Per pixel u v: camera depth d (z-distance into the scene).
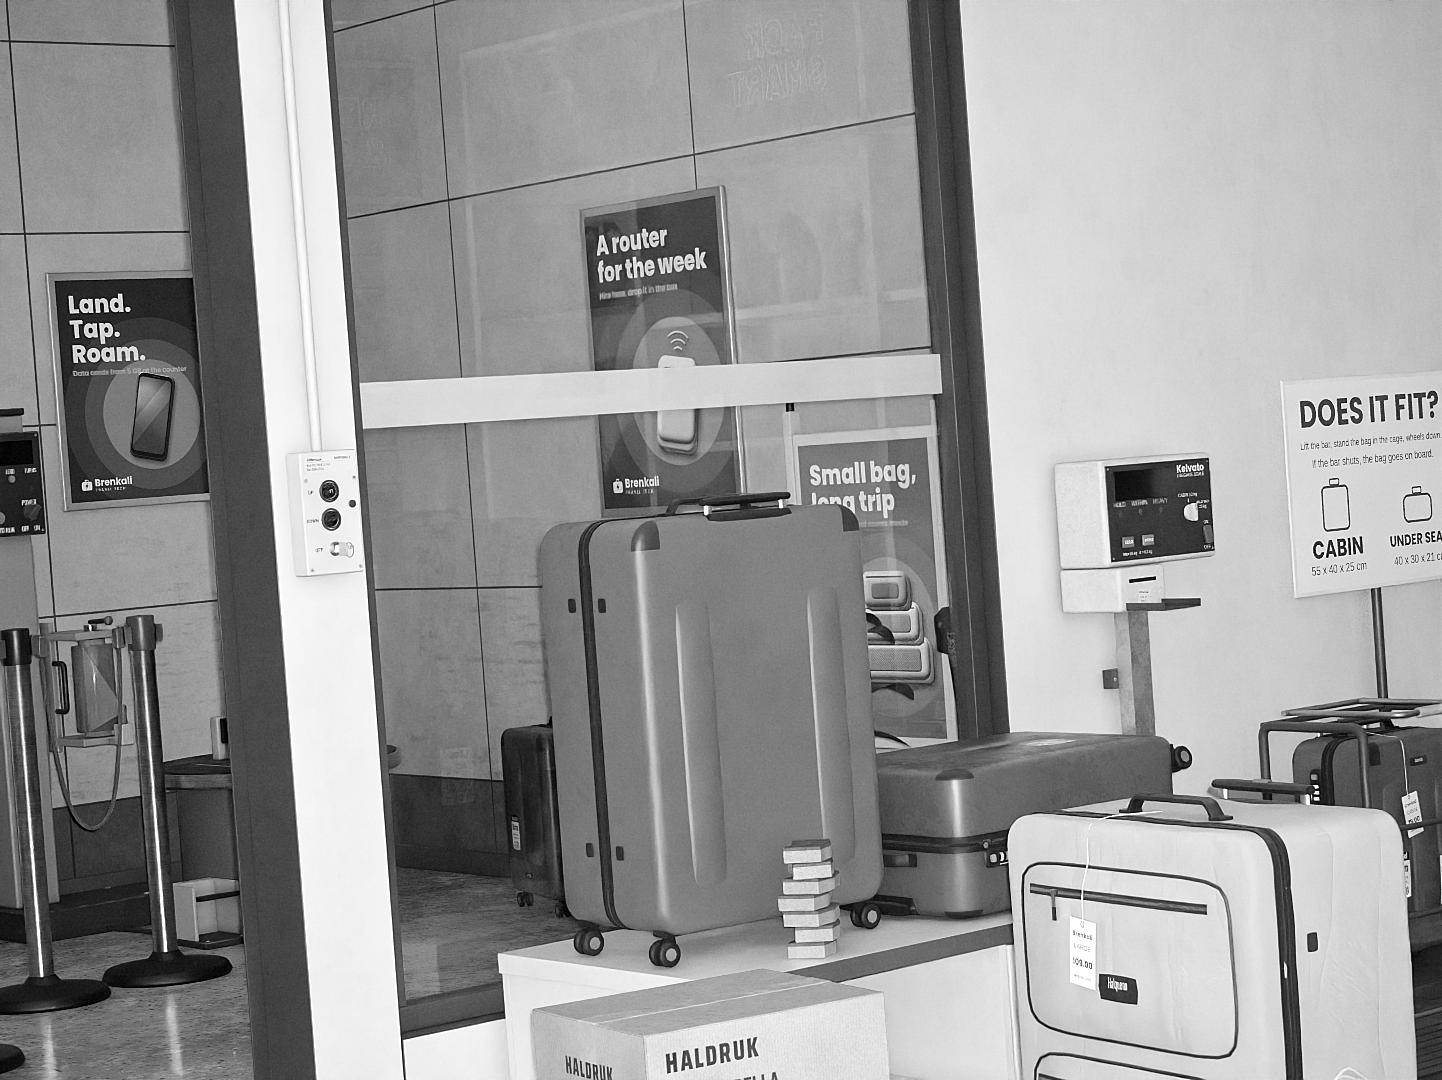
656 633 5.203
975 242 6.357
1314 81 7.044
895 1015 5.671
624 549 5.208
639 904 5.251
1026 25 6.462
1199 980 3.983
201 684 10.153
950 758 5.671
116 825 9.946
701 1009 4.110
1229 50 6.863
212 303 5.383
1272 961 3.926
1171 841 4.030
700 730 5.249
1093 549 6.386
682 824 5.228
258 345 5.279
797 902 5.236
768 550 5.346
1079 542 6.415
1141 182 6.673
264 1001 5.581
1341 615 7.065
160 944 8.189
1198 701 6.754
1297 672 6.964
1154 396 6.685
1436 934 6.794
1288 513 6.956
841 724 5.430
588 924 5.415
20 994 7.851
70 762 9.848
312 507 5.282
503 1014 5.597
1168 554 6.476
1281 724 6.753
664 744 5.209
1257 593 6.884
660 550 5.211
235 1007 7.662
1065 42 6.534
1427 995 6.657
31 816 7.906
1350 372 7.103
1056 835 4.221
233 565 5.395
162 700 10.061
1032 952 4.269
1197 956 3.983
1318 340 7.034
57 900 9.159
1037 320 6.464
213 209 5.357
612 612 5.249
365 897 5.387
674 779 5.220
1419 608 7.244
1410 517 7.150
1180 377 6.739
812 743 5.396
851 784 5.442
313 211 5.350
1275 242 6.947
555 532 5.395
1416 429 7.170
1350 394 7.023
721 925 5.282
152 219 10.075
